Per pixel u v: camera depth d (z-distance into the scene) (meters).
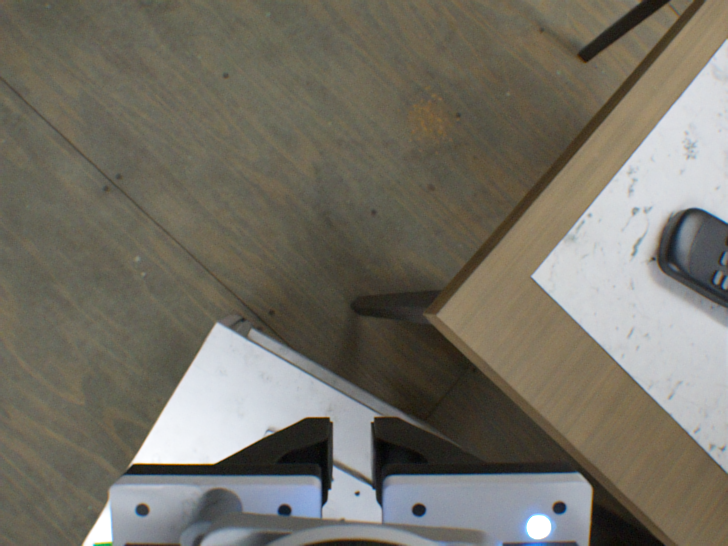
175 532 0.111
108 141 1.065
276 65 1.132
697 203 0.425
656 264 0.416
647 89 0.425
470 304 0.389
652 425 0.409
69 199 1.046
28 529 1.000
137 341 1.054
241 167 1.108
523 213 0.401
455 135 1.193
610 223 0.410
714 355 0.420
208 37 1.111
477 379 1.171
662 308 0.414
